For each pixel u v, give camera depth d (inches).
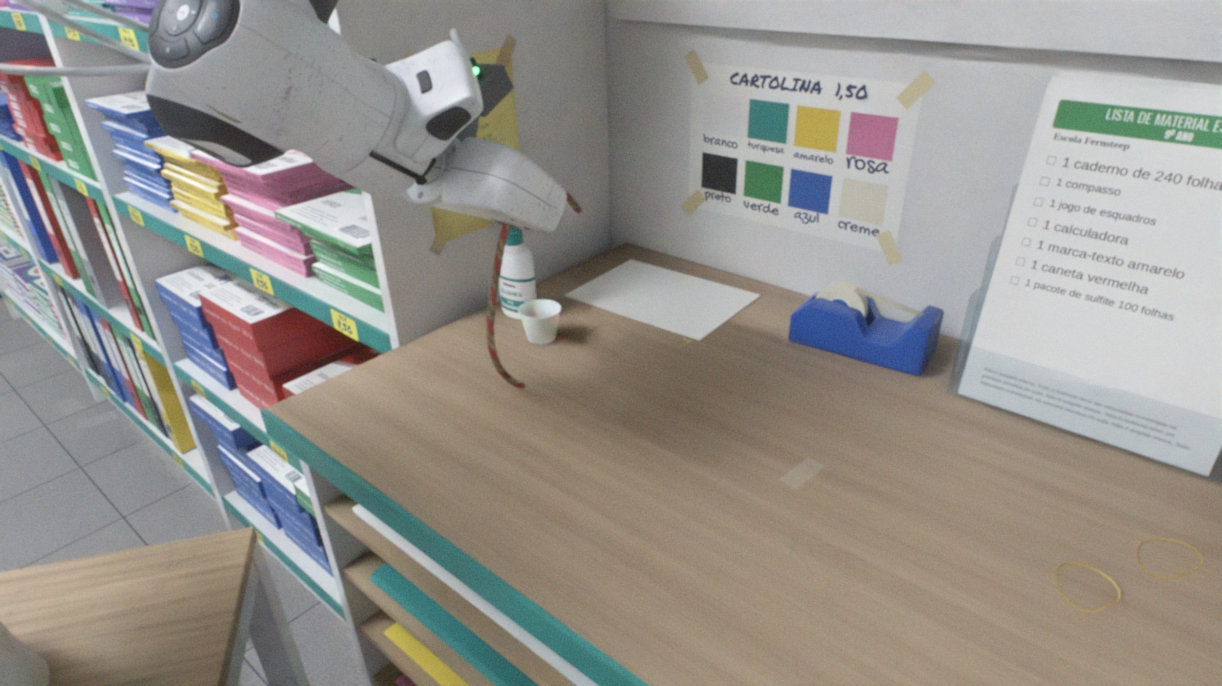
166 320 64.92
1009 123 29.33
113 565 32.62
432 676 33.65
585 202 43.32
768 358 32.92
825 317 32.49
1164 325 24.87
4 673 25.61
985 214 31.26
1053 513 23.94
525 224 24.23
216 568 32.31
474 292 38.98
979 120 30.00
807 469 26.22
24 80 64.67
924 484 25.35
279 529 69.73
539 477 26.26
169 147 48.65
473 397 30.85
